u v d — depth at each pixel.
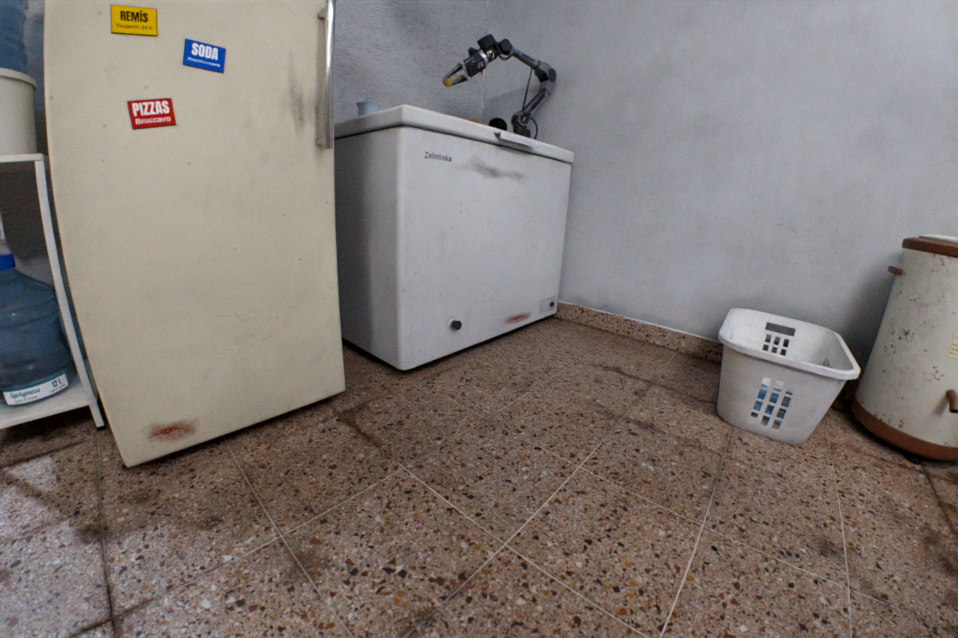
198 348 0.724
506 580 0.560
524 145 1.392
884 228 0.980
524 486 0.782
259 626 0.442
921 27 0.743
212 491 0.682
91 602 0.403
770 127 1.171
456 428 0.984
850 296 1.095
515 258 1.529
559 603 0.519
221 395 0.782
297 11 0.691
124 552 0.502
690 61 1.302
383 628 0.468
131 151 0.548
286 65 0.713
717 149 1.321
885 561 0.503
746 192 1.284
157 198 0.603
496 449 0.905
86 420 0.824
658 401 1.153
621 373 1.350
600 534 0.654
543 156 1.538
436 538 0.639
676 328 1.583
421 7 1.584
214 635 0.414
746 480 0.779
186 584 0.480
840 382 0.783
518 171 1.408
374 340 1.285
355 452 0.860
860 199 1.017
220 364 0.768
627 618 0.488
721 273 1.410
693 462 0.855
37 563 0.427
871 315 1.053
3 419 0.620
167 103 0.569
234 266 0.748
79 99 0.461
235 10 0.602
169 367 0.684
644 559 0.594
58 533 0.494
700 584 0.534
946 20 0.682
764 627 0.441
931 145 0.822
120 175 0.545
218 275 0.726
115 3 0.451
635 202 1.600
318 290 0.918
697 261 1.468
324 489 0.733
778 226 1.229
